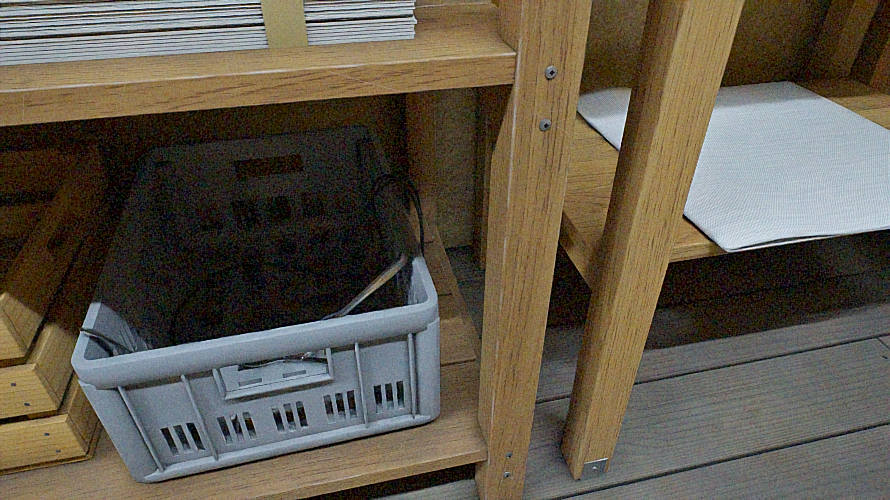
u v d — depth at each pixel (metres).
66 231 0.728
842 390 0.802
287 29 0.349
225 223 0.838
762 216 0.585
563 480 0.691
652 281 0.515
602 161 0.706
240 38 0.348
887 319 0.919
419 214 0.673
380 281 0.610
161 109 0.320
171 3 0.328
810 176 0.661
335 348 0.512
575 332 0.893
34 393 0.501
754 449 0.726
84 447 0.557
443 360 0.684
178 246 0.807
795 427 0.753
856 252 1.062
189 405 0.507
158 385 0.485
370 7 0.354
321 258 0.830
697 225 0.586
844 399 0.790
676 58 0.390
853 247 1.075
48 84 0.304
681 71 0.397
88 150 0.663
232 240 0.855
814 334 0.891
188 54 0.344
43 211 0.706
